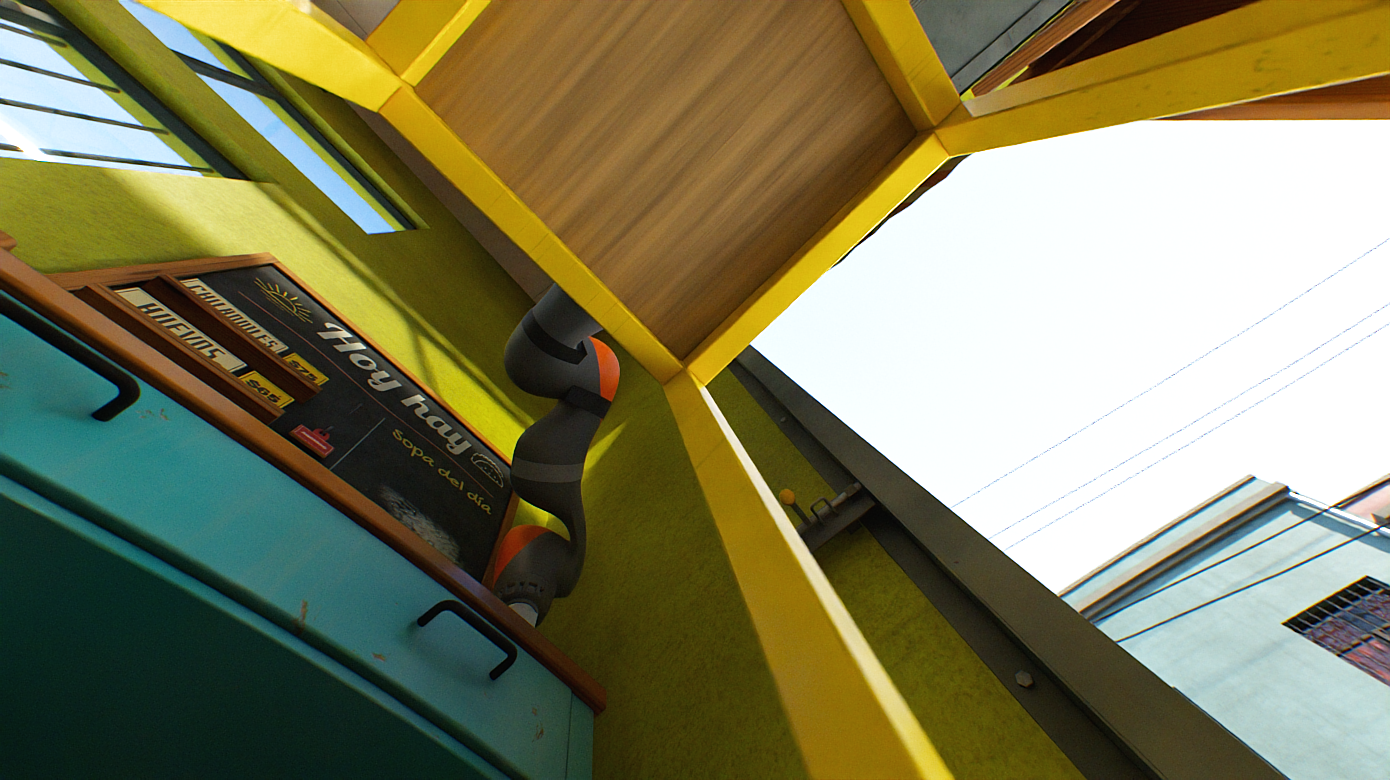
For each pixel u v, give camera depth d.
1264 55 0.285
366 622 0.519
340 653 0.487
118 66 1.785
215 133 1.874
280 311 1.374
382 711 0.494
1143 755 0.476
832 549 0.904
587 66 0.464
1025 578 0.620
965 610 0.700
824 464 1.075
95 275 1.034
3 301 0.434
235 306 1.263
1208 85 0.311
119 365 0.513
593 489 1.738
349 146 2.878
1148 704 0.495
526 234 0.465
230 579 0.453
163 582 0.430
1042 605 0.591
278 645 0.459
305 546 0.521
